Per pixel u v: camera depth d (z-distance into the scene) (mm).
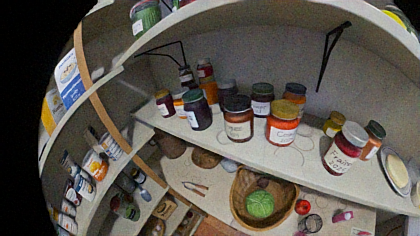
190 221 1126
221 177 672
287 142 283
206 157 741
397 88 147
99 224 343
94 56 165
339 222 426
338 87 283
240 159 290
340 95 296
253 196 485
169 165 734
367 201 180
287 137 269
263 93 319
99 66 233
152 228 727
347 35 121
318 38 213
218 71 436
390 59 89
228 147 305
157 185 634
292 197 470
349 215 366
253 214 466
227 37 316
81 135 255
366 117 283
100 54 197
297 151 287
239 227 493
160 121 412
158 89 694
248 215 524
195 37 345
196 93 288
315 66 279
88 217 157
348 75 240
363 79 218
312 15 86
